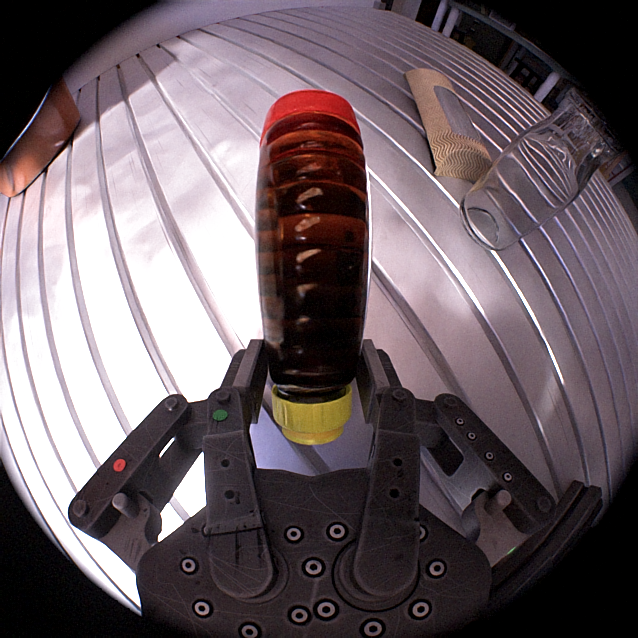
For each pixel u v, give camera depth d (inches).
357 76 8.88
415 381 5.88
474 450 2.28
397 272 6.48
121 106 7.94
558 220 7.85
